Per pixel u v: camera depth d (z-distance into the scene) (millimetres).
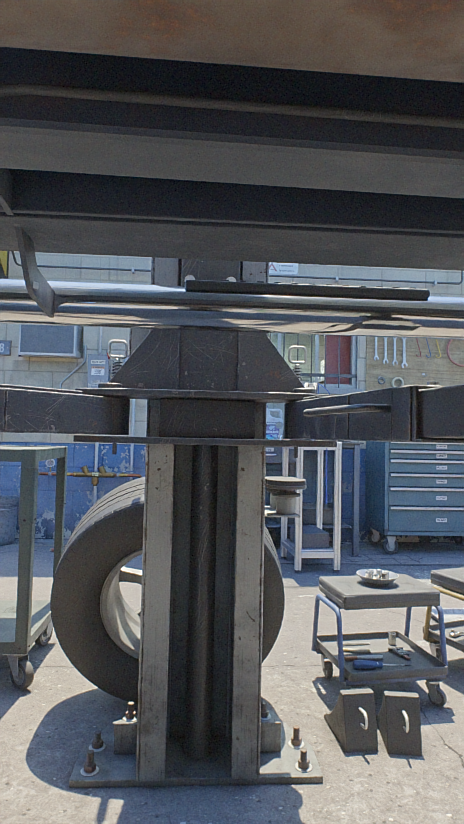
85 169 522
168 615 1430
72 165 515
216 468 1568
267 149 480
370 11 275
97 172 528
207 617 1531
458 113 492
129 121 463
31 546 1945
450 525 4350
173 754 1530
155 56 339
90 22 292
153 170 521
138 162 506
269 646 1790
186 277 1458
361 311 946
